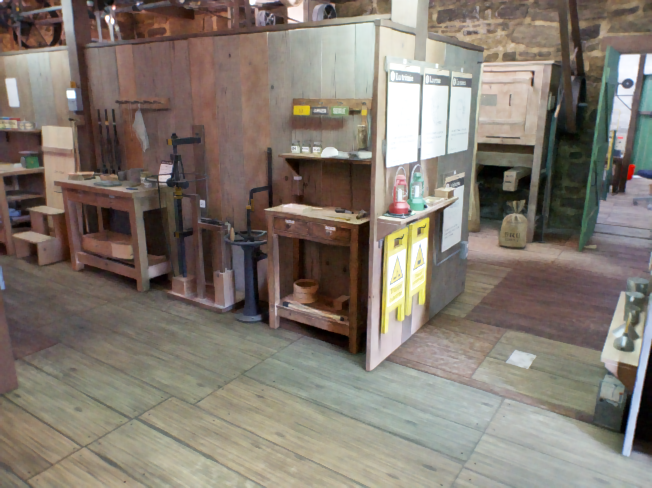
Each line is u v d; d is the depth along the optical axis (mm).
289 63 3408
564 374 2980
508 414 2601
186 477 2157
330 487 2104
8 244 5192
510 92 5532
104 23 9513
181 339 3403
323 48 3238
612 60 5187
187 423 2520
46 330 3529
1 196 5069
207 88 3875
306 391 2797
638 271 4802
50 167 5208
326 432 2453
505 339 3419
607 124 5525
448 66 3249
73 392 2778
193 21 9137
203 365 3072
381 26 2501
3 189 5074
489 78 5622
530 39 6161
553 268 4882
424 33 2913
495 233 6169
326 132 3364
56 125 5148
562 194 6355
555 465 2233
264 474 2177
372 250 2799
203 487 2102
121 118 4538
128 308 3906
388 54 2602
